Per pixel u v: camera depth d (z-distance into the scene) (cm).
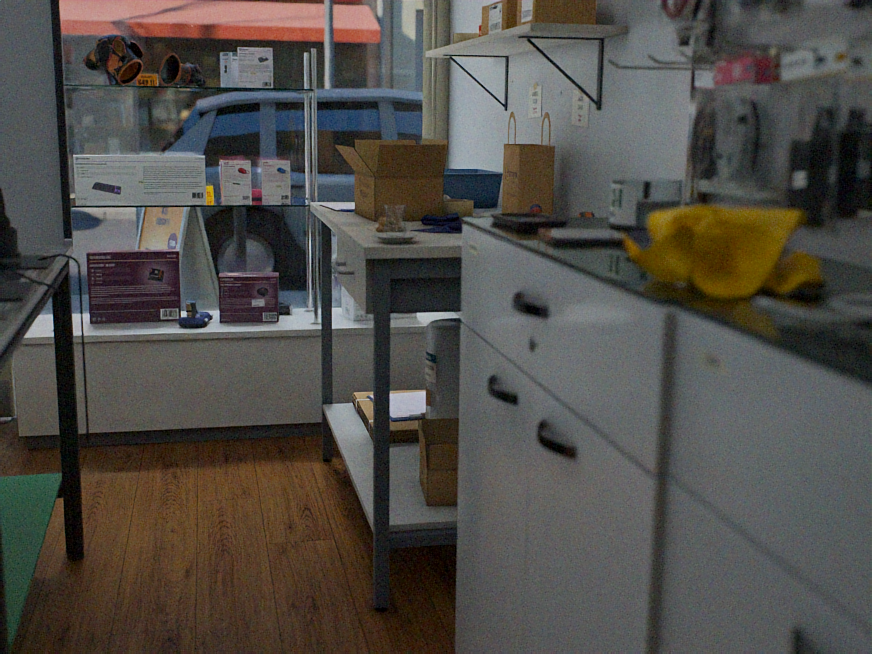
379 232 262.2
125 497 341.1
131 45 386.2
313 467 372.2
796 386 98.2
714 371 114.0
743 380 107.9
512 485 187.6
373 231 276.0
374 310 251.0
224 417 397.2
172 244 519.4
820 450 94.6
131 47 385.3
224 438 402.8
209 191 412.6
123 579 281.4
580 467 152.7
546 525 169.1
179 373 390.7
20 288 195.1
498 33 271.6
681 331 121.6
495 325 195.7
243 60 393.0
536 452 173.2
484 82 378.3
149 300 404.0
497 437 196.6
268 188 405.1
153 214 537.7
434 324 307.3
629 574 135.8
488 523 204.8
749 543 107.6
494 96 350.4
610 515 141.7
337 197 752.7
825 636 94.8
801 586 98.4
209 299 539.2
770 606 104.0
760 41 187.4
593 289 145.5
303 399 402.1
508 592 192.2
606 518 143.2
